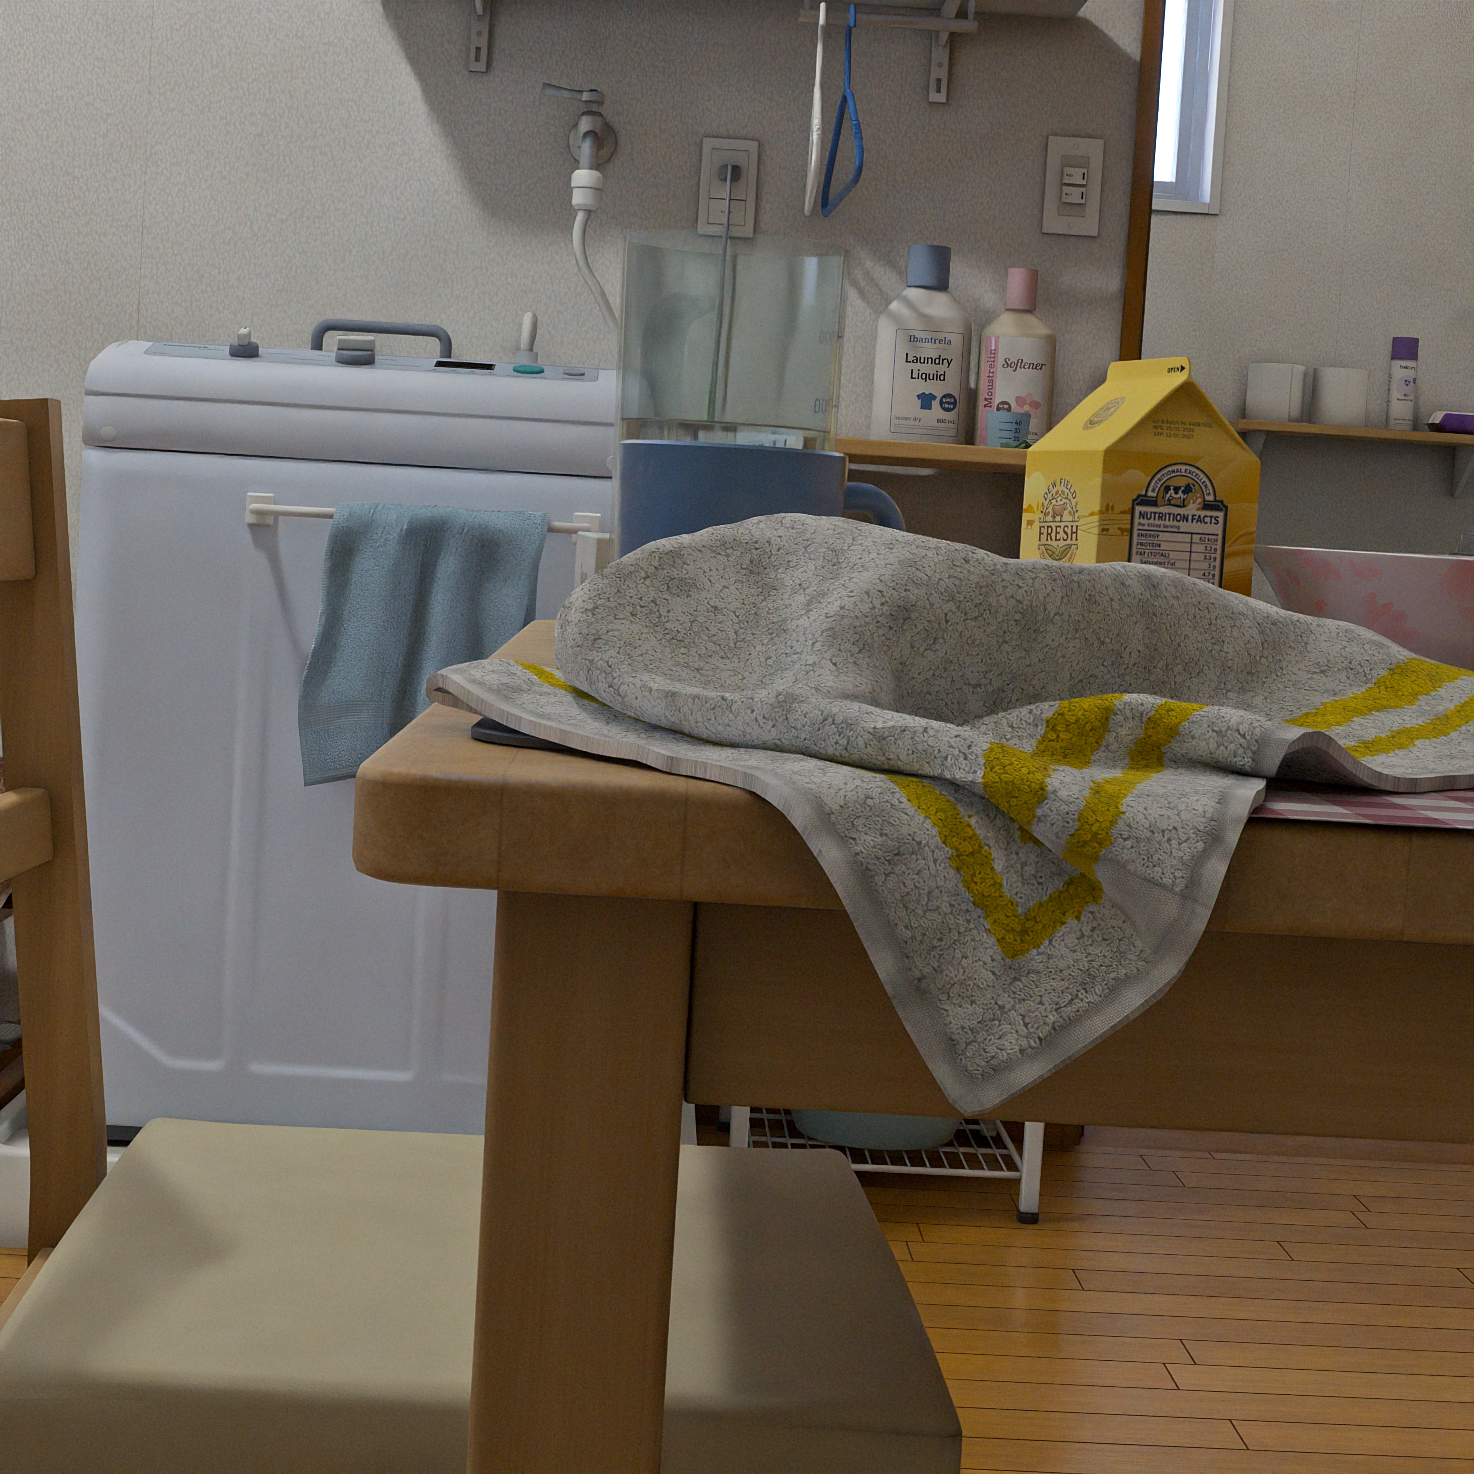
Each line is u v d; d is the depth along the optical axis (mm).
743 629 724
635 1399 676
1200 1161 3303
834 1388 957
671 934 666
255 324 3240
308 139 3223
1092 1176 3191
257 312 3239
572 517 2673
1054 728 692
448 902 2706
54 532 1258
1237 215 5235
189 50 3209
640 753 663
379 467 2664
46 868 1272
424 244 3238
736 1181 1250
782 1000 683
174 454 2657
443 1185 1209
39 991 1277
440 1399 930
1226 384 5263
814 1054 685
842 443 2865
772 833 629
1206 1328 2593
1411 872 634
